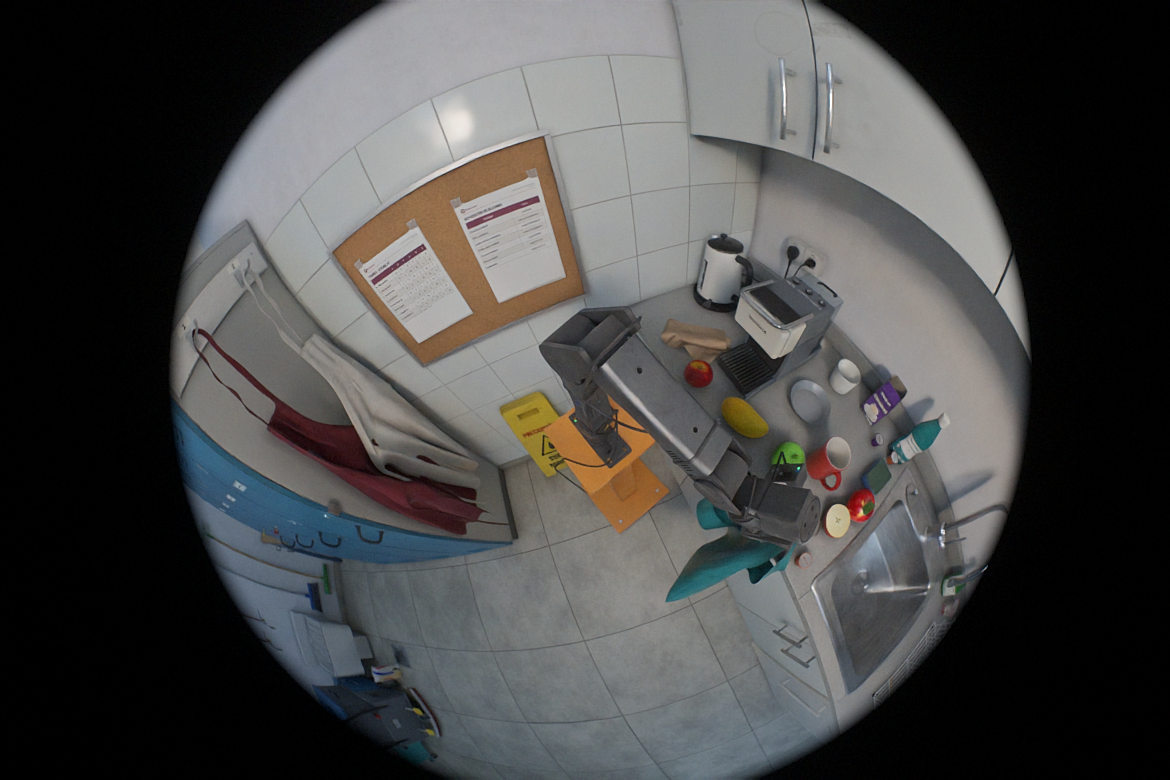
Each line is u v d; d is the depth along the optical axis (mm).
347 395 473
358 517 401
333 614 618
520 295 691
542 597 1028
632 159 499
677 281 873
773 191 597
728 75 230
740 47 145
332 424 405
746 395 576
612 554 1139
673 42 233
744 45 135
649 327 792
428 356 708
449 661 716
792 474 315
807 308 433
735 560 422
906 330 337
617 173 521
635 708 528
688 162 533
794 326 399
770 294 464
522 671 727
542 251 615
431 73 179
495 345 804
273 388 248
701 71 269
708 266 705
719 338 672
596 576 1077
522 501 1383
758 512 234
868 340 486
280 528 287
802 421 520
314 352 380
